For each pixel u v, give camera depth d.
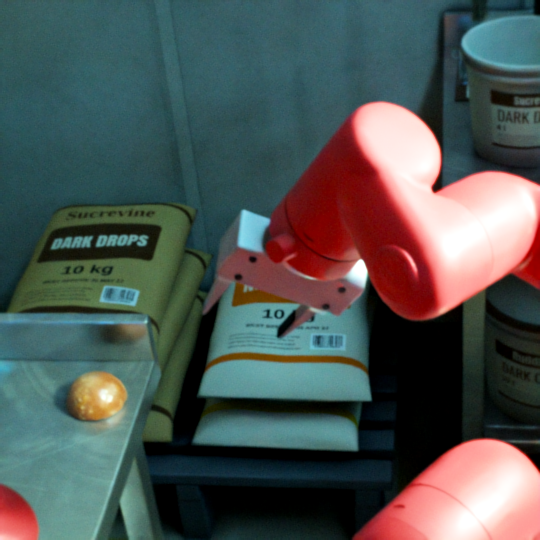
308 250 0.813
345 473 2.200
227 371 2.153
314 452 2.277
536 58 1.902
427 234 0.719
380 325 2.581
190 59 2.383
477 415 2.116
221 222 2.619
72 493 1.319
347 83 2.367
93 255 2.301
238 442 2.218
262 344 2.180
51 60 2.429
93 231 2.373
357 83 2.364
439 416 2.599
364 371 2.150
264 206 2.577
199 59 2.380
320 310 0.919
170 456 2.287
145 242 2.324
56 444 1.392
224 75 2.395
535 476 0.857
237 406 2.236
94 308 2.154
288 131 2.454
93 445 1.384
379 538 0.800
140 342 1.491
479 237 0.737
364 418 2.327
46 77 2.455
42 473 1.352
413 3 2.245
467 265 0.726
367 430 2.295
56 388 1.483
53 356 1.527
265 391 2.140
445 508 0.815
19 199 2.657
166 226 2.384
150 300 2.191
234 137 2.481
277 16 2.300
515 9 2.213
